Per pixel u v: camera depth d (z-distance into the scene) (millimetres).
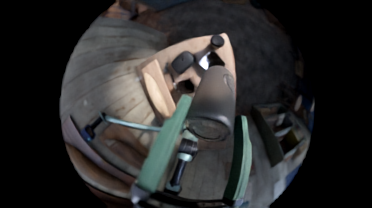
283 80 515
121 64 329
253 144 730
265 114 896
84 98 103
